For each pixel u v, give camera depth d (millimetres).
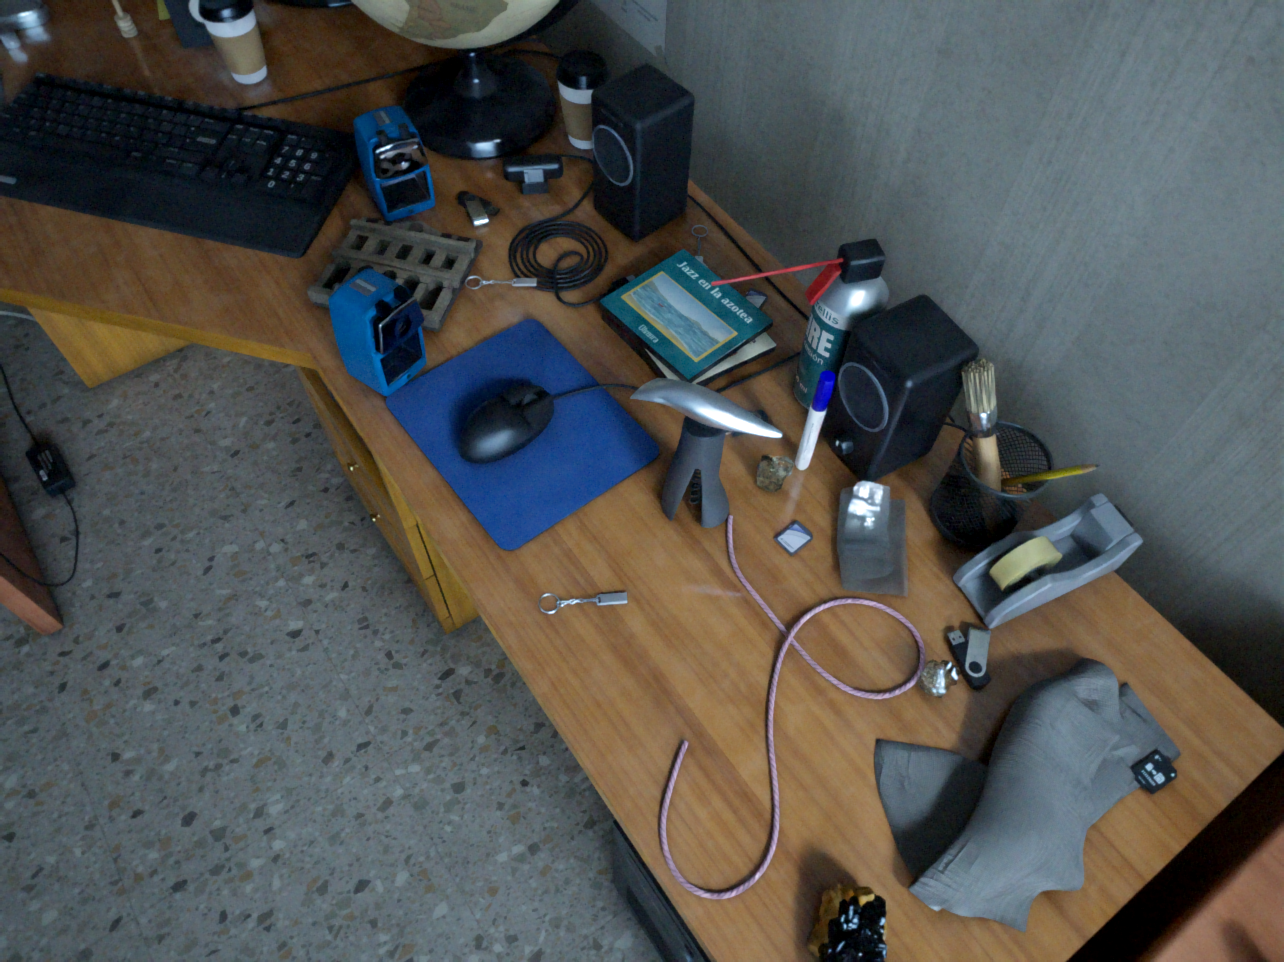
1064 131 842
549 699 791
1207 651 1005
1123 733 783
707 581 854
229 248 1069
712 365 959
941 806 747
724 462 926
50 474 1711
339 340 923
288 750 1479
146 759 1466
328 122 1195
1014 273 972
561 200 1126
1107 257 869
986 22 854
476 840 1412
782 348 1008
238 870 1382
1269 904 698
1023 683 809
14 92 1213
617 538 877
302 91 1228
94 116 1148
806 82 1093
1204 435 876
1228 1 679
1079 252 892
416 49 1284
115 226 1084
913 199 1041
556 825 1427
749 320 987
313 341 998
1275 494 844
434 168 1152
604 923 1355
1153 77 752
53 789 1438
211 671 1546
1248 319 785
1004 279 987
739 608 841
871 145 1054
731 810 745
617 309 991
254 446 1790
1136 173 804
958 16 876
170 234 1079
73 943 1325
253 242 1069
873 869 724
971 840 701
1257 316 777
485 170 1152
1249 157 720
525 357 987
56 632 1577
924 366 784
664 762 764
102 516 1699
